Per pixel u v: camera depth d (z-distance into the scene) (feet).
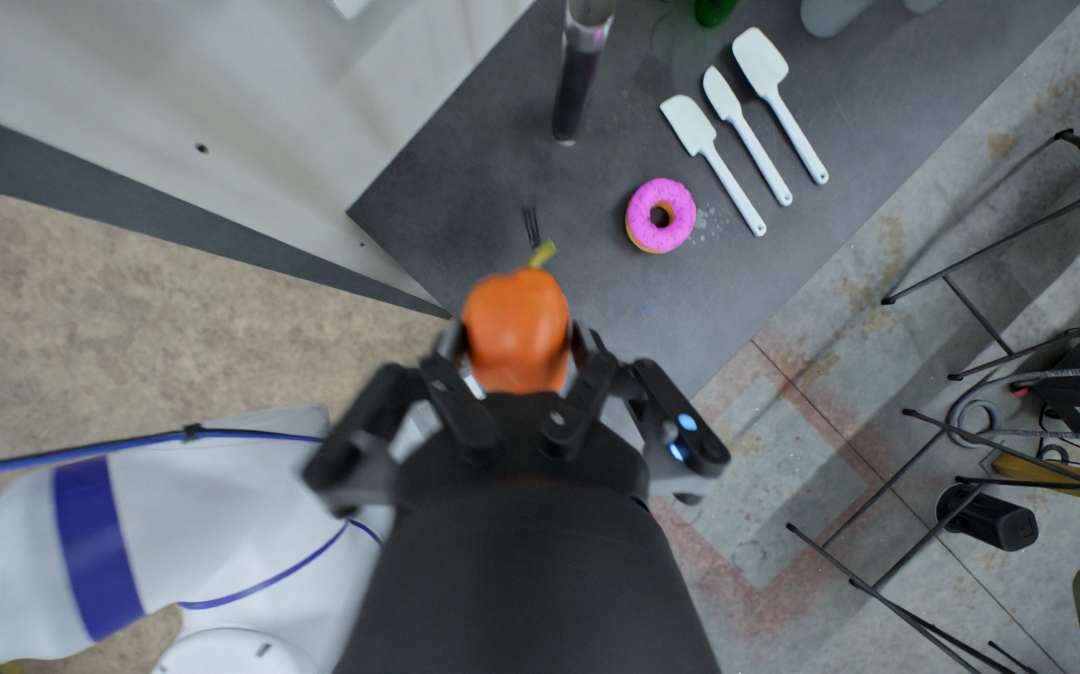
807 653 4.935
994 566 4.913
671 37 1.358
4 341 4.173
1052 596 4.989
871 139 1.420
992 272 4.522
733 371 4.521
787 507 4.721
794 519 4.741
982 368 4.389
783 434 4.624
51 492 0.691
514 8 1.282
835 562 4.211
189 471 0.845
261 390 4.332
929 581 4.898
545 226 1.407
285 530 0.978
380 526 1.512
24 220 4.058
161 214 0.852
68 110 0.615
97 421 4.296
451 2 1.057
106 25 0.579
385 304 4.289
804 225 1.443
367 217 1.379
